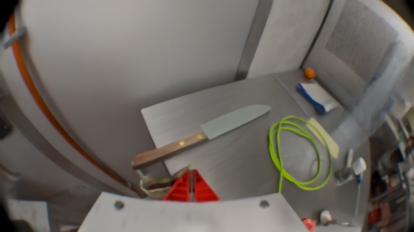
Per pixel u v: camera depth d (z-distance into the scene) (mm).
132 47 184
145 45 196
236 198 179
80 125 202
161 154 187
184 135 236
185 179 122
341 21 358
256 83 406
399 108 815
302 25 407
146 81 252
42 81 92
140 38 181
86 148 247
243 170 211
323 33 484
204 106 293
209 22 231
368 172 244
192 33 232
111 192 467
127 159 390
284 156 243
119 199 54
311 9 349
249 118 286
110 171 371
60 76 118
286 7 291
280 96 387
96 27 119
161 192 120
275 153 245
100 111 221
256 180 203
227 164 214
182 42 236
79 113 186
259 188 194
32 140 106
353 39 350
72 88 149
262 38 349
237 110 295
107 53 161
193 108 283
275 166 225
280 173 217
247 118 284
